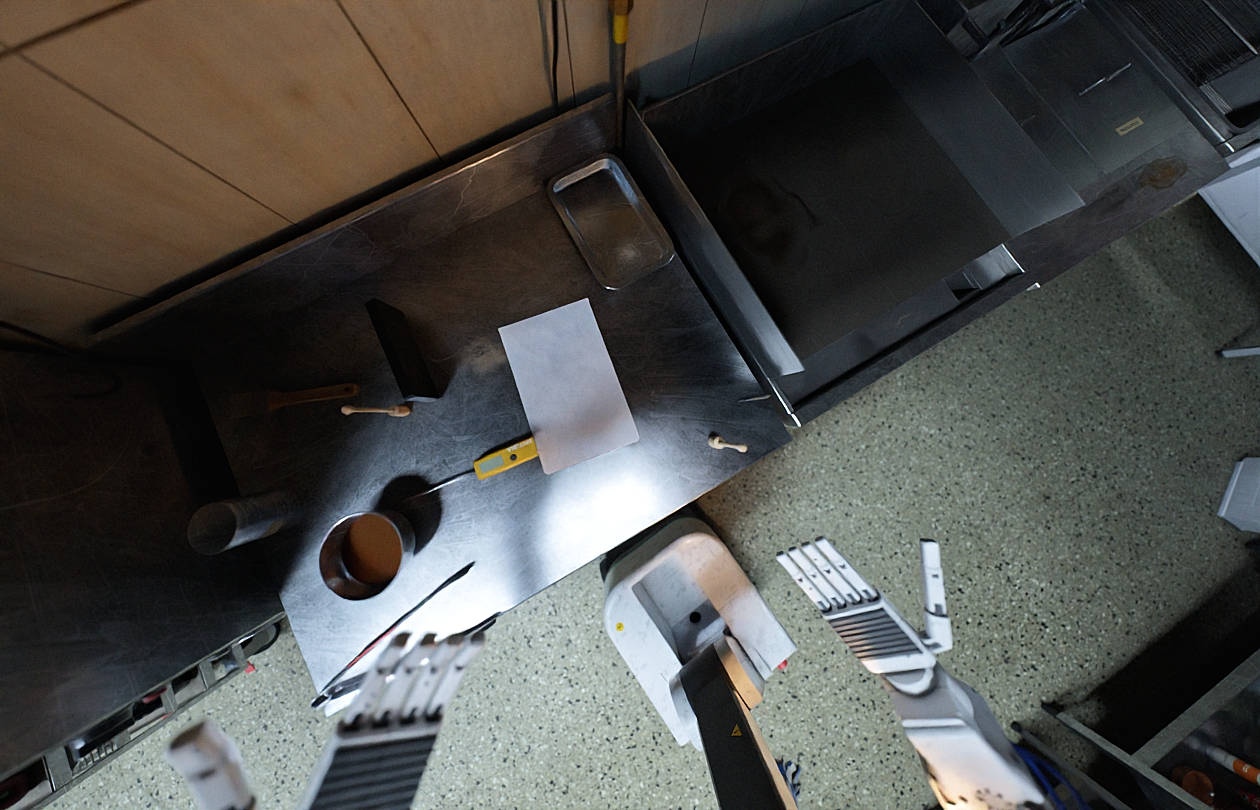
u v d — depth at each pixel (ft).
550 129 1.453
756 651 2.950
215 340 1.553
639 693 3.996
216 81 0.902
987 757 0.879
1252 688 3.357
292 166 1.178
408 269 1.680
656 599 3.508
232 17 0.820
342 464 1.526
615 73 1.409
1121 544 4.350
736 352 1.639
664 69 1.600
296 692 3.936
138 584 1.150
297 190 1.257
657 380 1.611
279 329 1.621
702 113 1.657
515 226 1.726
